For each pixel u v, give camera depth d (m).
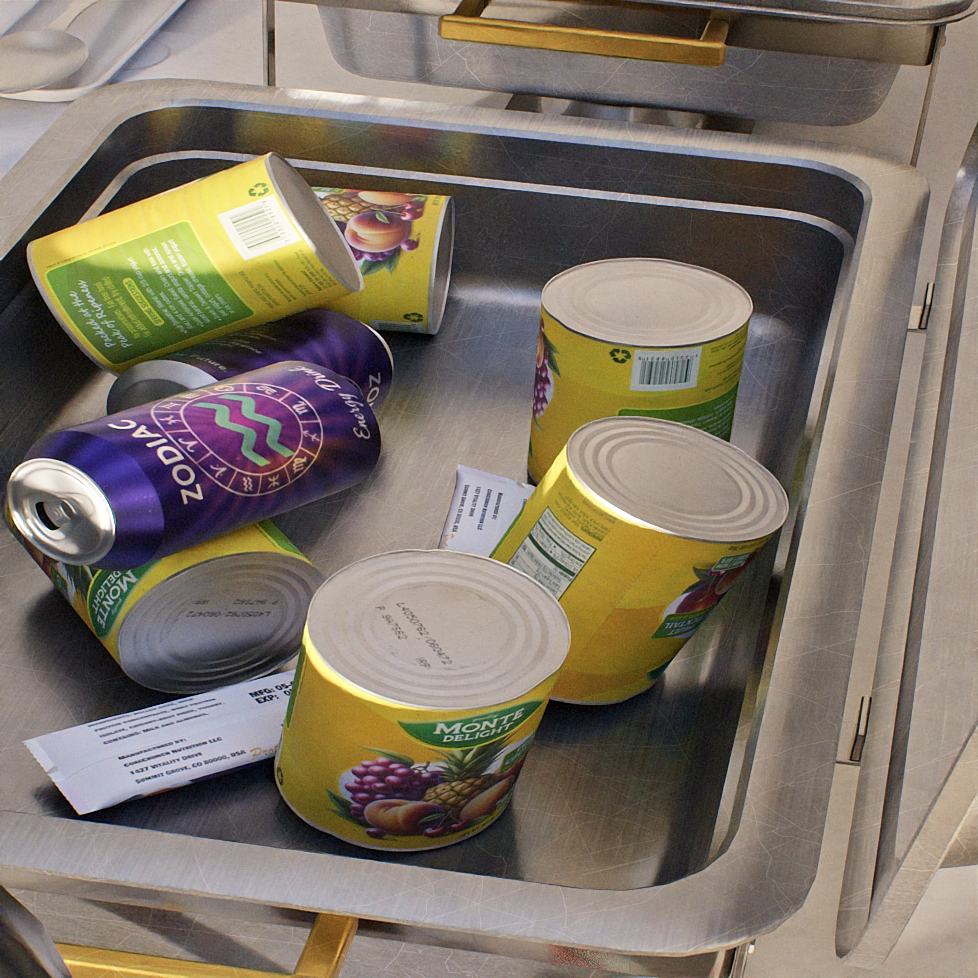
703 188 1.075
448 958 0.708
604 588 0.809
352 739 0.744
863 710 0.742
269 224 0.936
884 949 0.629
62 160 1.029
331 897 0.653
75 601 0.849
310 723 0.756
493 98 1.542
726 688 0.853
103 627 0.830
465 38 1.219
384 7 1.260
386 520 0.961
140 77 1.549
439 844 0.795
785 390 1.051
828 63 1.250
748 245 1.086
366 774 0.756
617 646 0.828
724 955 0.664
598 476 0.803
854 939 0.671
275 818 0.808
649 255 1.096
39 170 1.020
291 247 0.938
